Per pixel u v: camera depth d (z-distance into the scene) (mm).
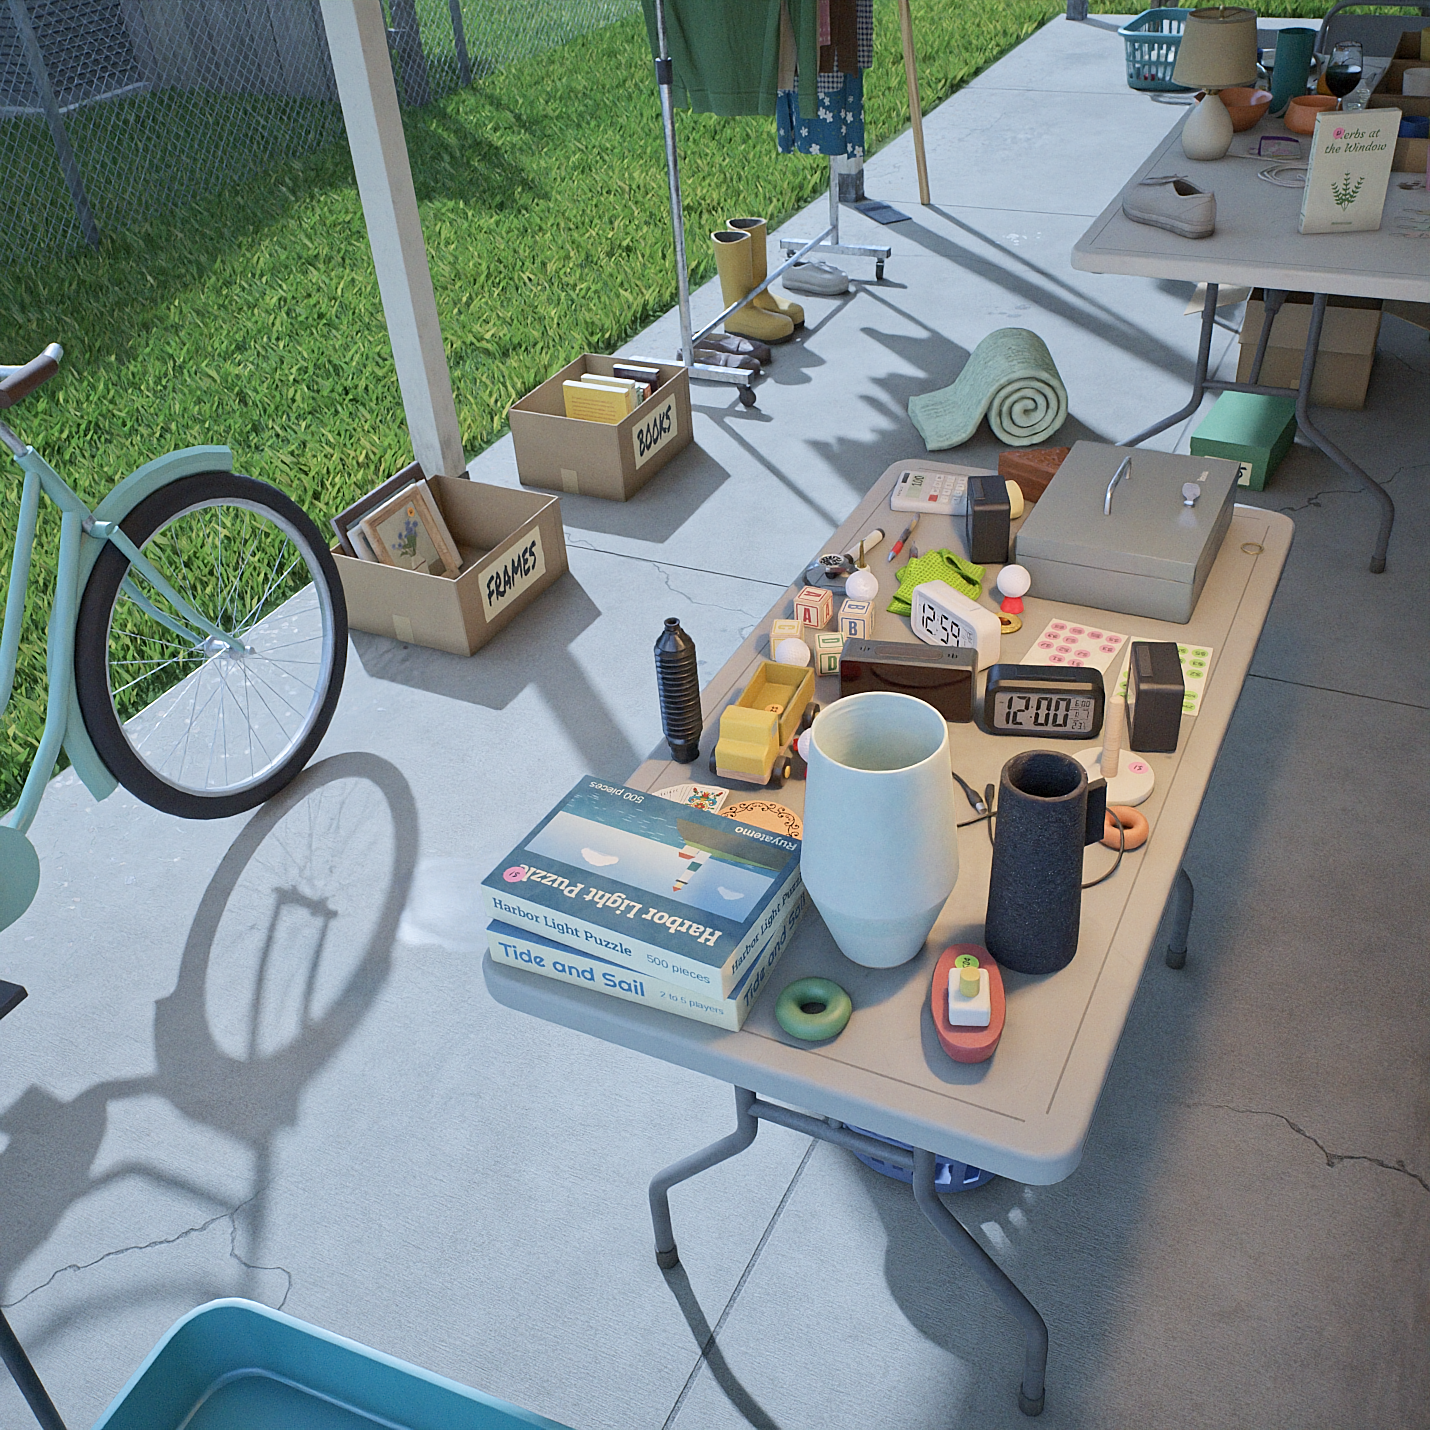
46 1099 2323
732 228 4617
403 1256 2047
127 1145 2238
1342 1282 1921
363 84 3199
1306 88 3817
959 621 1802
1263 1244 1974
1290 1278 1931
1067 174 5929
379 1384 1567
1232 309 4654
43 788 2434
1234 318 4593
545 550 3471
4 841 2333
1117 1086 2204
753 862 1428
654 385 4039
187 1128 2257
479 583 3256
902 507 2168
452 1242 2060
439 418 3672
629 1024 1391
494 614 3336
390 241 3406
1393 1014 2281
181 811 2699
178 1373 1598
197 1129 2254
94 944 2607
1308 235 3022
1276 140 3512
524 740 3021
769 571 3513
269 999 2469
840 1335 1908
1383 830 2626
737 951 1340
